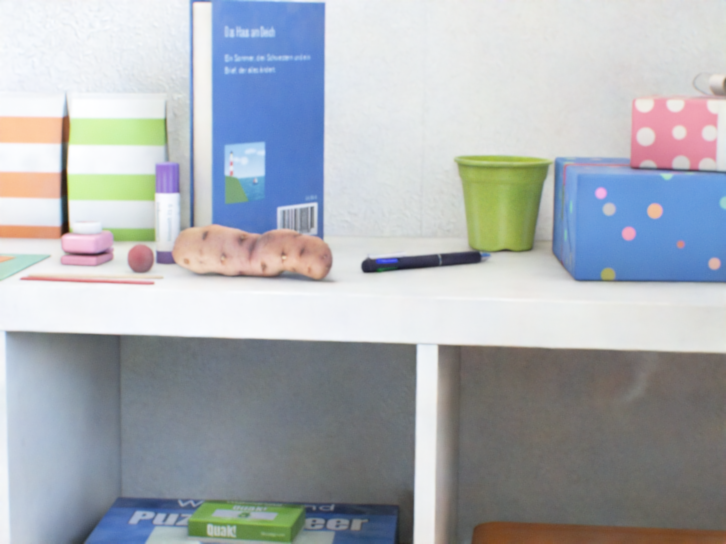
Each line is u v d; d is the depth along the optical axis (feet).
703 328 4.247
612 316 4.268
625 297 4.332
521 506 5.673
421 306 4.320
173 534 4.973
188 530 4.914
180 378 5.743
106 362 5.512
